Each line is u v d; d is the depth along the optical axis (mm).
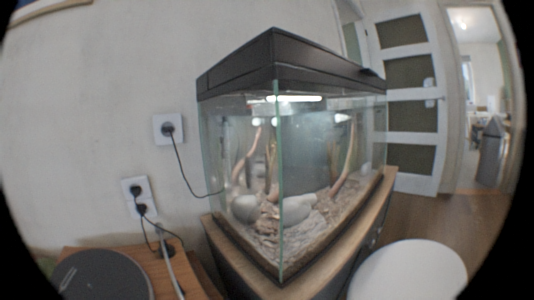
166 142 387
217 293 223
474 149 1221
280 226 181
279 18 664
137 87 358
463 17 930
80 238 184
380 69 1509
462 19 999
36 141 137
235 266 247
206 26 471
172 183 410
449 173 871
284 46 172
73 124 237
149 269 204
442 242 389
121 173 322
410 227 753
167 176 403
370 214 349
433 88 1001
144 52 363
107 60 297
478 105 1575
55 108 195
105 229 257
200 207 456
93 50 265
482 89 1383
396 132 1412
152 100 385
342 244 271
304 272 216
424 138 1117
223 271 369
